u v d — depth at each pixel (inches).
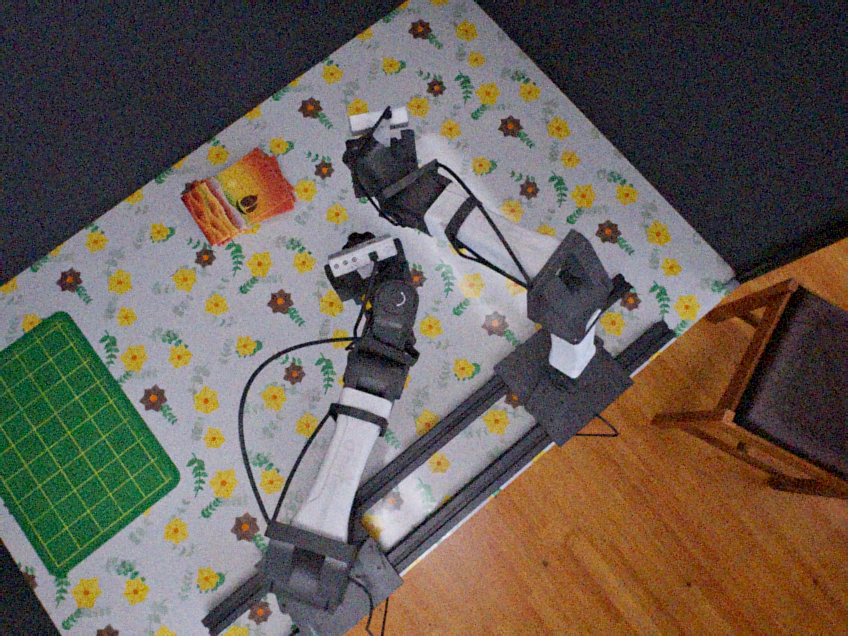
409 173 31.52
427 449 41.82
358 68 49.91
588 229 46.83
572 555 75.19
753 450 77.81
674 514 76.18
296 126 48.81
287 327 45.28
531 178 47.76
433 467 43.07
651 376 79.90
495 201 47.36
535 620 73.62
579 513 76.25
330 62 50.04
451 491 42.71
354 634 73.38
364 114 33.26
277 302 45.70
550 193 47.48
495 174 47.84
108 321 45.44
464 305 45.59
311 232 46.88
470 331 45.16
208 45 40.19
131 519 42.32
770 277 82.71
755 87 33.51
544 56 48.08
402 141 34.90
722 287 45.79
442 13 50.98
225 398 44.18
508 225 27.84
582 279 27.96
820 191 34.50
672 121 40.81
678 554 75.16
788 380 59.45
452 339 45.04
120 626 40.93
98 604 41.23
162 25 36.37
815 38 28.87
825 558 74.99
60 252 46.62
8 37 30.60
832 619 73.50
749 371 62.14
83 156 40.76
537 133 48.58
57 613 41.12
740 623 73.45
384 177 30.73
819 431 58.25
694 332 81.13
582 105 48.18
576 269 27.45
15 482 42.89
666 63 37.81
